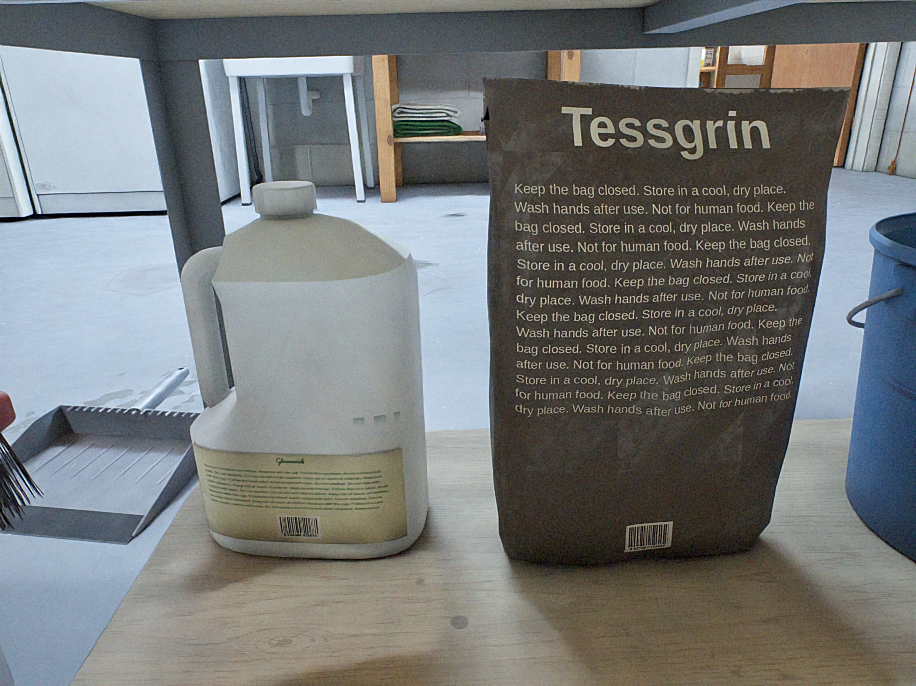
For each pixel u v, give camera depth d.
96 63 2.403
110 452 0.877
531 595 0.480
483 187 3.147
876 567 0.499
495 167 0.410
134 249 2.054
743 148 0.417
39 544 0.704
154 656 0.436
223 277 0.428
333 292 0.431
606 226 0.409
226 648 0.441
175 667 0.427
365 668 0.423
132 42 0.526
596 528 0.479
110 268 1.833
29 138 2.496
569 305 0.418
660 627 0.449
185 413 0.882
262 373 0.461
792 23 0.573
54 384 1.098
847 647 0.429
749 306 0.432
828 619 0.452
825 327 1.262
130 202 2.603
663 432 0.448
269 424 0.476
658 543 0.489
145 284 1.668
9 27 0.378
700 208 0.413
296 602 0.479
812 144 0.419
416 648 0.437
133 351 1.231
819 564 0.503
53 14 0.421
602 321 0.424
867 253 1.786
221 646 0.443
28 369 1.162
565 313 0.420
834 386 1.019
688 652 0.429
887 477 0.511
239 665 0.428
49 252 2.043
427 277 1.666
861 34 0.577
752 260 0.418
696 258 0.415
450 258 1.847
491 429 0.494
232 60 2.575
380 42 0.573
